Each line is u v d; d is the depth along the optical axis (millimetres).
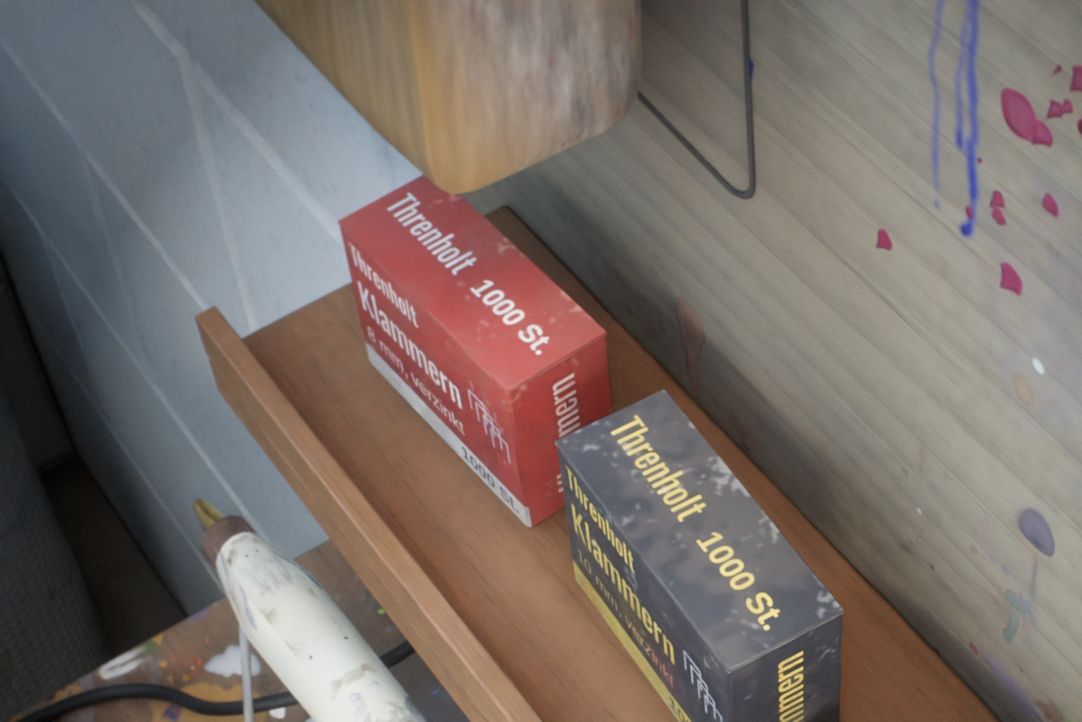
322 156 907
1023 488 465
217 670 966
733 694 483
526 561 561
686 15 483
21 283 1923
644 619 516
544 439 546
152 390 1578
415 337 558
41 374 2087
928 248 447
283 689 960
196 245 1201
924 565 526
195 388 1424
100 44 1163
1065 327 418
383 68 441
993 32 387
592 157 570
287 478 592
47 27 1266
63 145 1407
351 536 558
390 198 564
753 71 471
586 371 540
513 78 443
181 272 1288
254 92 947
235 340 586
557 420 545
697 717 515
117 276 1468
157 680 963
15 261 1887
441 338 542
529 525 566
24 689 1908
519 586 556
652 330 596
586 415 551
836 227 476
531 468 550
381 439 586
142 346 1522
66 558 1981
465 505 572
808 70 450
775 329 529
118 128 1228
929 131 423
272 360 603
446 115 439
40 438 2138
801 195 482
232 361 582
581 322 537
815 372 523
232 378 588
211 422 1436
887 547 539
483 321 537
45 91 1370
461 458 582
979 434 469
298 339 608
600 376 545
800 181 479
